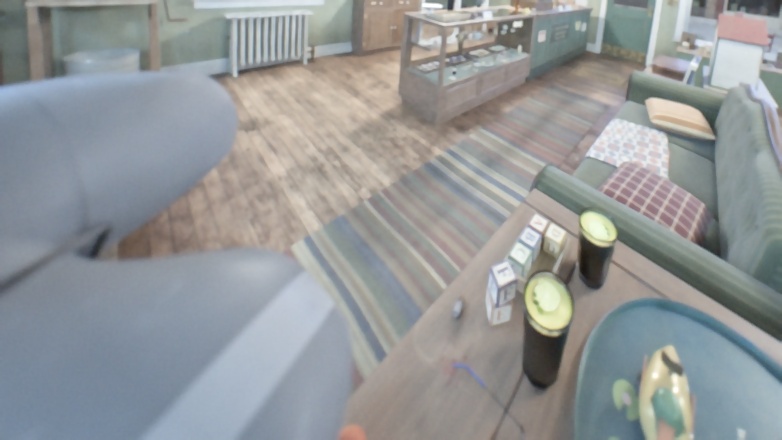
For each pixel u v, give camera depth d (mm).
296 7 3419
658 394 366
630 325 533
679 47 4443
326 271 1223
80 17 2239
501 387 439
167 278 162
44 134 169
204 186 1580
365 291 1165
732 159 1286
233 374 144
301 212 1488
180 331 146
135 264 165
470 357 469
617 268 642
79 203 171
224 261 183
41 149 165
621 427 410
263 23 3061
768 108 1252
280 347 160
